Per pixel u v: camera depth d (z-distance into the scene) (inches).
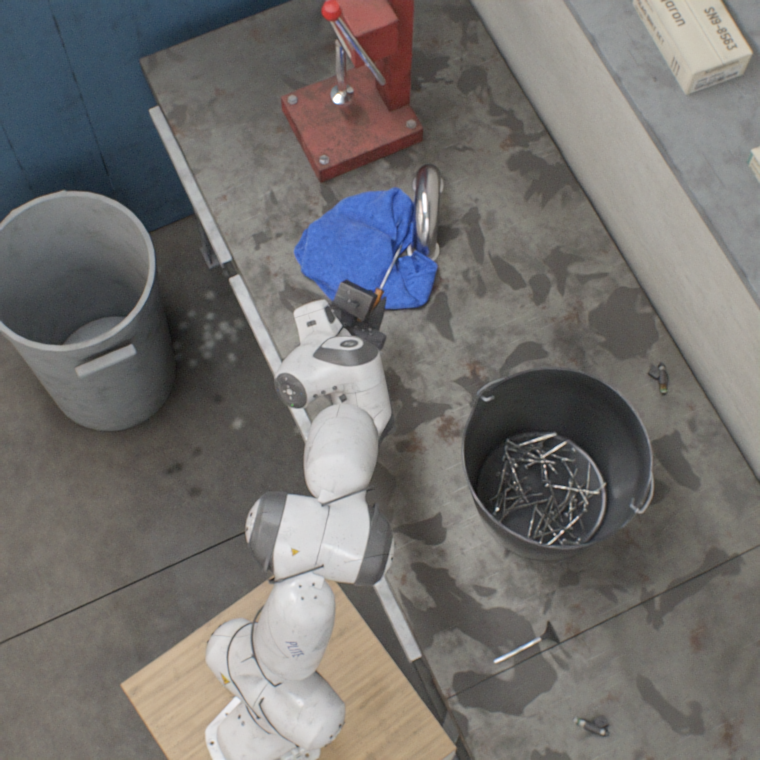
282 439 139.22
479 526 99.84
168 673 98.97
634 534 99.64
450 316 106.41
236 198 110.44
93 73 120.71
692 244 96.40
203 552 134.60
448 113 113.65
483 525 99.87
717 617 97.29
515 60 114.47
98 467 137.99
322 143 110.18
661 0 72.33
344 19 98.35
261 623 78.74
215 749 96.56
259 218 109.73
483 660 96.05
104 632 131.50
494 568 98.62
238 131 112.90
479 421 96.00
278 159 111.87
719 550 99.20
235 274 134.62
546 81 109.85
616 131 100.87
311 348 90.88
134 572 133.80
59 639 131.23
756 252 68.73
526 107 113.90
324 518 76.64
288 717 83.17
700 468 101.63
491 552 99.08
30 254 127.85
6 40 112.11
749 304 91.79
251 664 81.62
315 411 103.29
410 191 110.74
